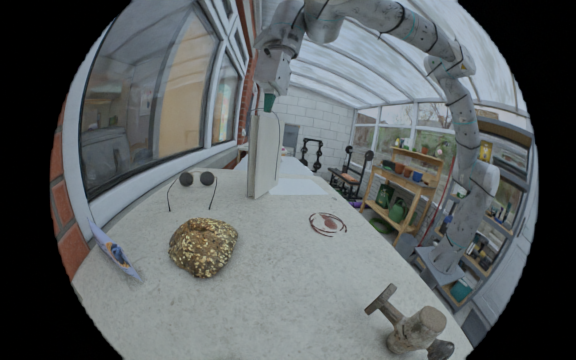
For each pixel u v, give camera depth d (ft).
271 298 0.451
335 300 0.461
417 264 3.590
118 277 0.219
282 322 0.359
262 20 2.994
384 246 0.805
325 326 0.349
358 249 0.778
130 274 0.258
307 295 0.482
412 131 5.622
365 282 0.545
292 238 0.830
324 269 0.626
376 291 0.488
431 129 4.487
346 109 10.871
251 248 0.700
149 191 1.044
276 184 1.622
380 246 0.806
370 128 19.816
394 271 0.594
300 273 0.592
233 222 0.882
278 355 0.234
